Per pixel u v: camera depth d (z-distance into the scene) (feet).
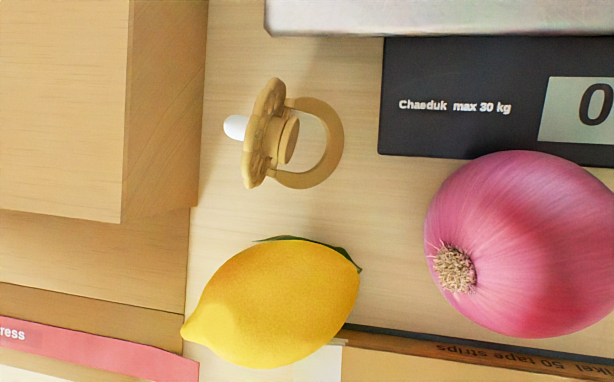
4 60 0.584
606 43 0.524
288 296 0.545
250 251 0.606
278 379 0.760
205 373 0.794
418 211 0.683
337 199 0.713
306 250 0.605
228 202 0.760
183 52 0.683
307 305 0.551
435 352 0.639
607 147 0.562
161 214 0.785
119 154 0.551
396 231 0.693
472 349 0.660
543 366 0.614
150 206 0.628
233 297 0.549
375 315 0.711
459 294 0.492
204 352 0.791
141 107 0.580
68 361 0.853
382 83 0.605
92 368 0.845
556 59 0.541
